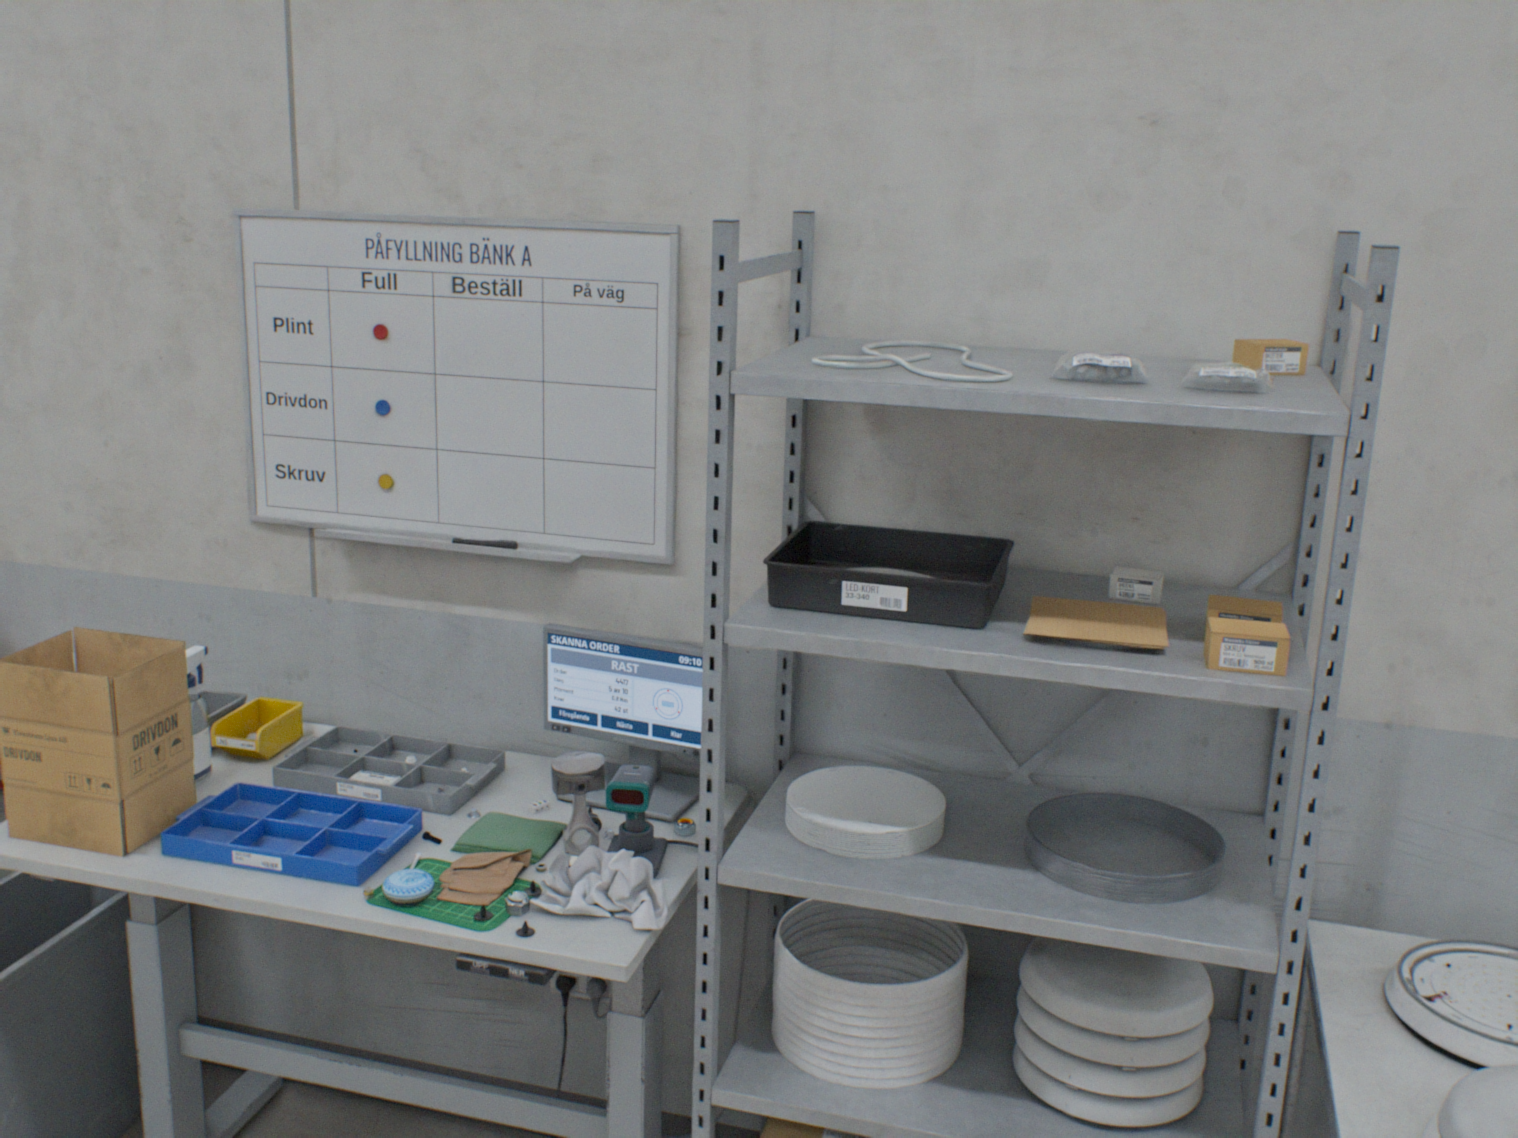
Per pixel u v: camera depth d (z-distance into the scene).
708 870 2.414
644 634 2.878
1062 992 2.394
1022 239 2.508
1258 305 2.428
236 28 2.817
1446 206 2.318
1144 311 2.480
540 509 2.864
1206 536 2.538
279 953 3.314
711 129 2.611
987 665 2.169
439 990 3.215
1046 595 2.462
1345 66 2.311
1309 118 2.343
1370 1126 2.029
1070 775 2.705
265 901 2.388
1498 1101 1.925
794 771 2.744
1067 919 2.233
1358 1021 2.279
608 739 2.764
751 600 2.390
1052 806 2.543
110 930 3.050
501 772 2.899
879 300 2.599
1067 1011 2.378
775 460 2.721
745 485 2.749
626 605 2.874
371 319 2.869
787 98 2.561
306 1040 3.351
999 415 2.588
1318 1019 2.285
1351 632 2.509
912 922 2.737
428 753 2.960
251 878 2.460
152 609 3.189
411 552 2.979
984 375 2.206
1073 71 2.423
